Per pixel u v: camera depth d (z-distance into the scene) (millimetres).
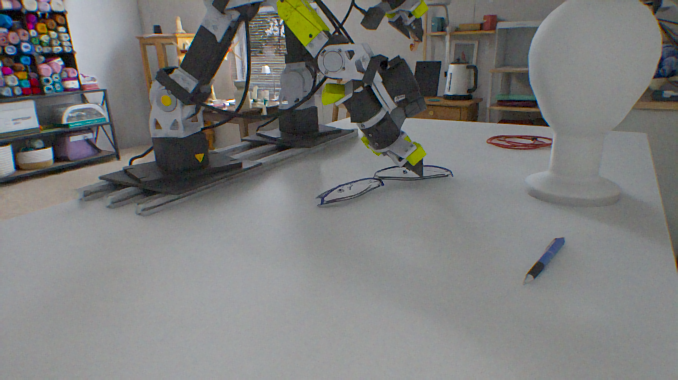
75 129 3729
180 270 509
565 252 527
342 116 3649
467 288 457
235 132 4333
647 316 404
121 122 4506
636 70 588
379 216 651
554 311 415
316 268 505
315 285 470
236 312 426
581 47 590
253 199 737
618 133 1158
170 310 432
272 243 572
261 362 358
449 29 2857
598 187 676
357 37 3371
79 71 4084
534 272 466
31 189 3323
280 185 806
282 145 1057
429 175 842
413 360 356
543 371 341
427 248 547
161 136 772
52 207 724
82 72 4108
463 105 2615
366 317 413
